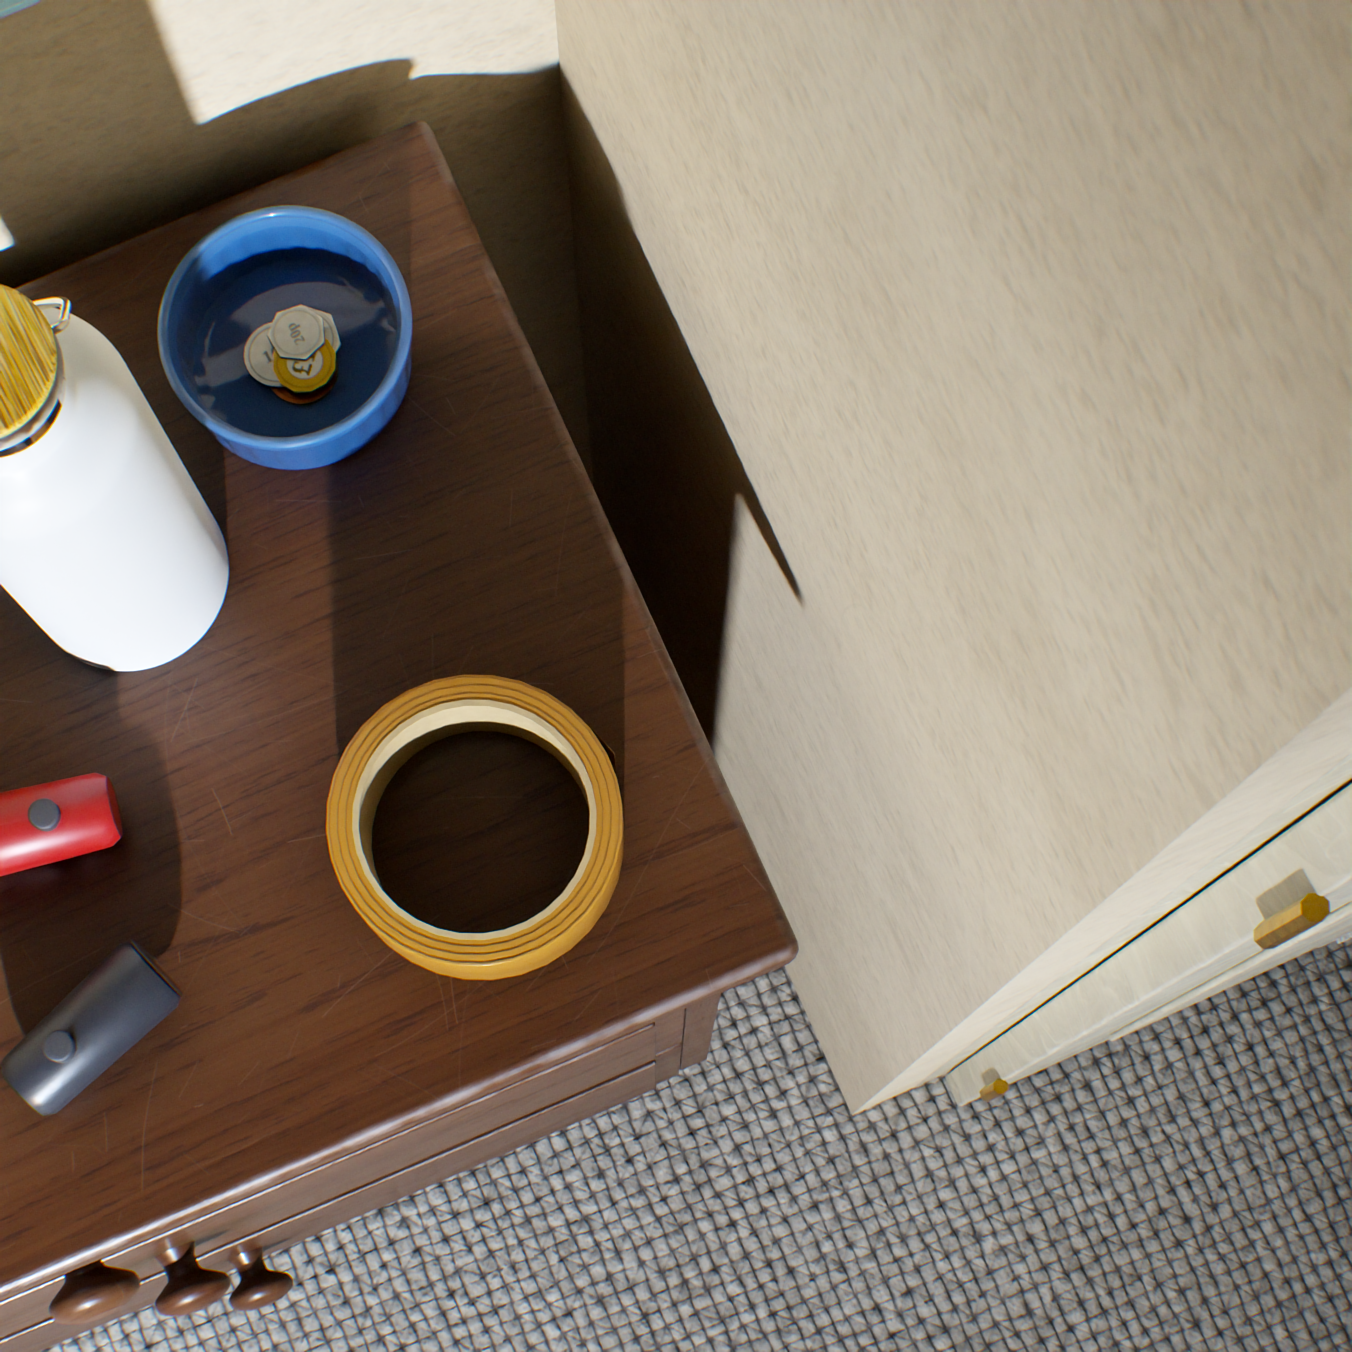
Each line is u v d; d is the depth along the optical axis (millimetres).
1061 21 525
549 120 1226
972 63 593
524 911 1060
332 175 1112
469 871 1063
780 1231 1886
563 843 1065
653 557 1636
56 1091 1018
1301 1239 1887
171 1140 1044
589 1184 1891
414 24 1082
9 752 1069
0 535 878
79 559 916
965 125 619
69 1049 1012
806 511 1047
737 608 1362
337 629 1079
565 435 1094
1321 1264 1884
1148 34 482
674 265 1104
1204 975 1216
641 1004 1054
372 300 1095
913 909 1211
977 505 768
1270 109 443
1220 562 574
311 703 1074
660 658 1078
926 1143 1897
